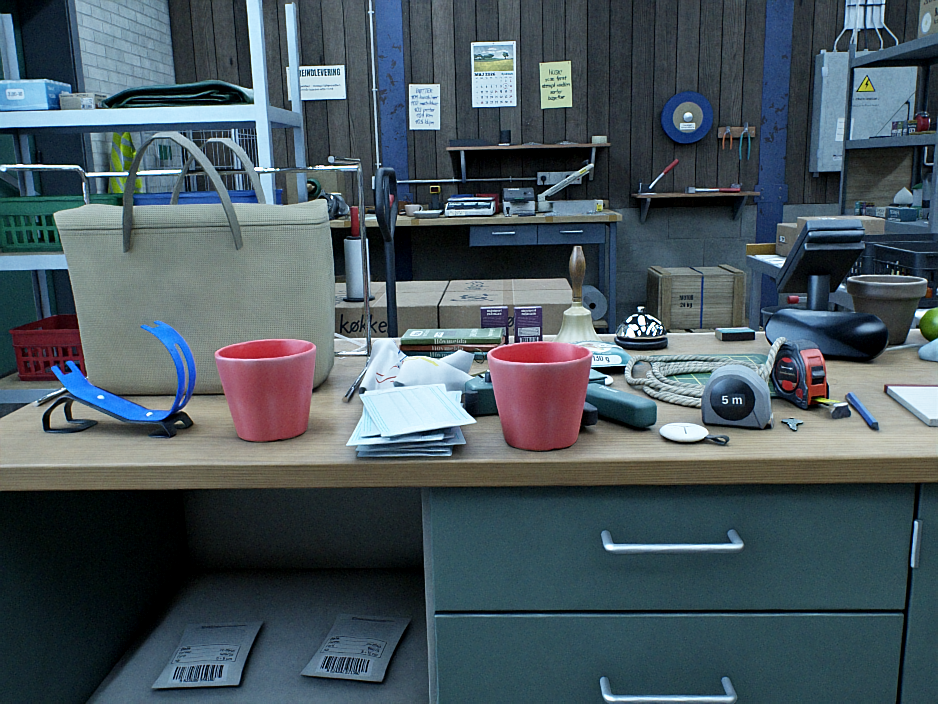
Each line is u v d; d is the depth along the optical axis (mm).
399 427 861
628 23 5673
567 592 899
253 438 922
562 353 925
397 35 5742
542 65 5747
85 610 1176
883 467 835
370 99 5842
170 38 5790
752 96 5742
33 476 873
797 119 5762
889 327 1305
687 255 5985
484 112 5832
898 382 1101
